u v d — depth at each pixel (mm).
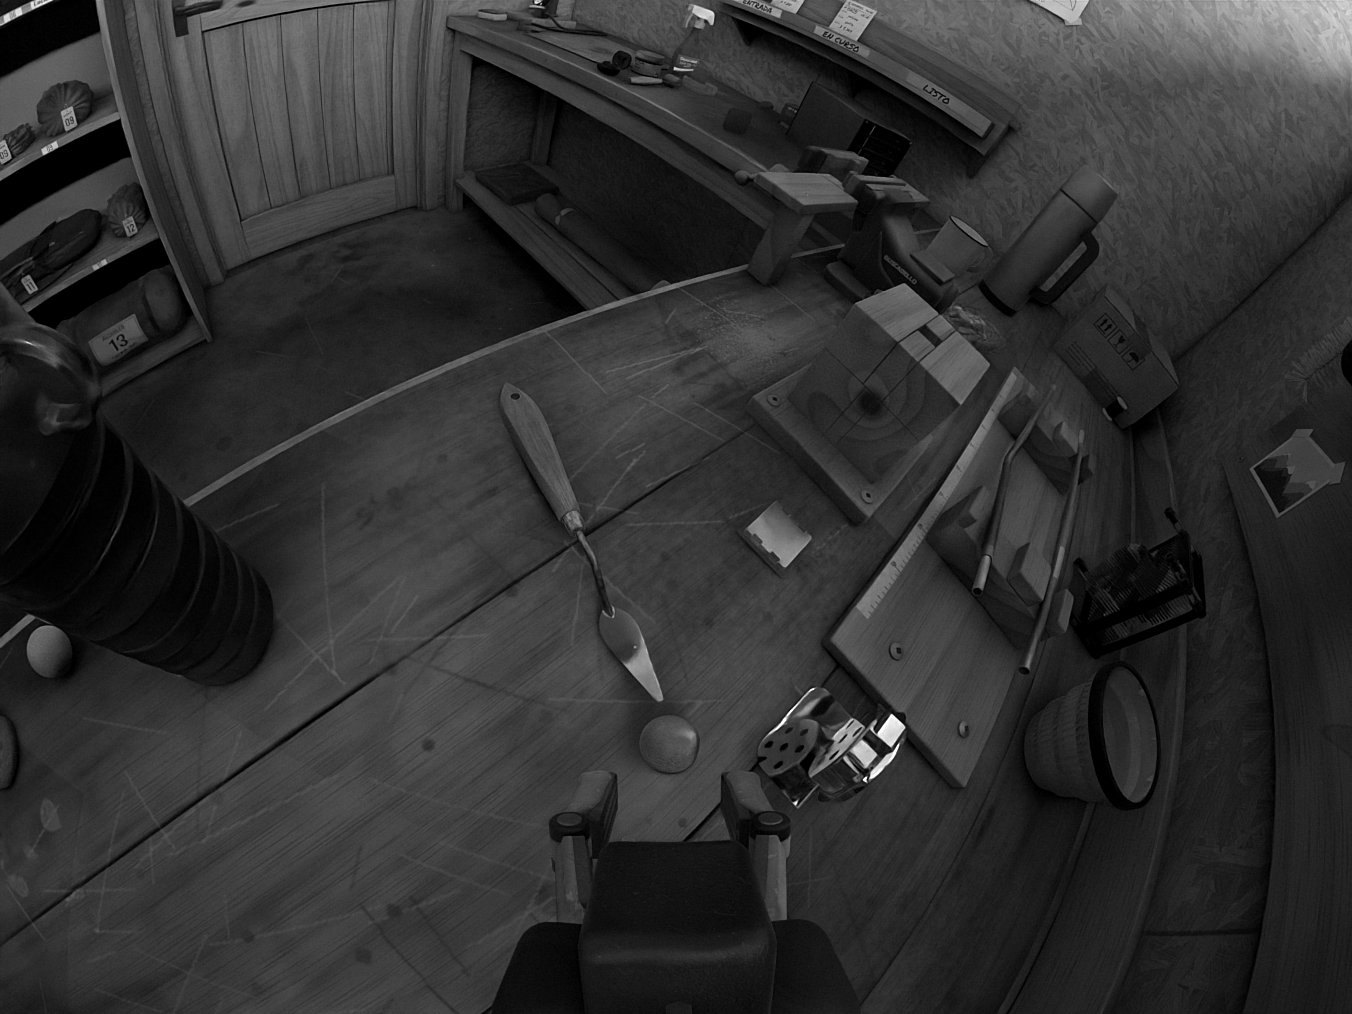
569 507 242
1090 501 492
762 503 310
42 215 457
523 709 204
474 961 136
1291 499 255
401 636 200
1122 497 548
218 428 987
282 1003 90
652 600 253
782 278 471
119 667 129
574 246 1581
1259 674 211
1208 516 399
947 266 681
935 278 453
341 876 136
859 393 300
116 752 110
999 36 647
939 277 450
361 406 250
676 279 1654
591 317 348
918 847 220
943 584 312
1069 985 150
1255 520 297
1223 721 219
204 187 931
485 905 152
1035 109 703
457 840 164
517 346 311
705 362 361
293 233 1357
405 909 139
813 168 458
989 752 267
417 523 230
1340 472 197
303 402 1126
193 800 122
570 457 281
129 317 814
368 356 1274
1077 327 681
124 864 86
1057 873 230
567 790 192
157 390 944
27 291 453
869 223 460
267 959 99
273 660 170
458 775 179
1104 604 337
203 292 1142
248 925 104
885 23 707
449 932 140
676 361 351
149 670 138
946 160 923
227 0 520
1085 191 496
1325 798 90
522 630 223
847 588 298
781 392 347
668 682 233
